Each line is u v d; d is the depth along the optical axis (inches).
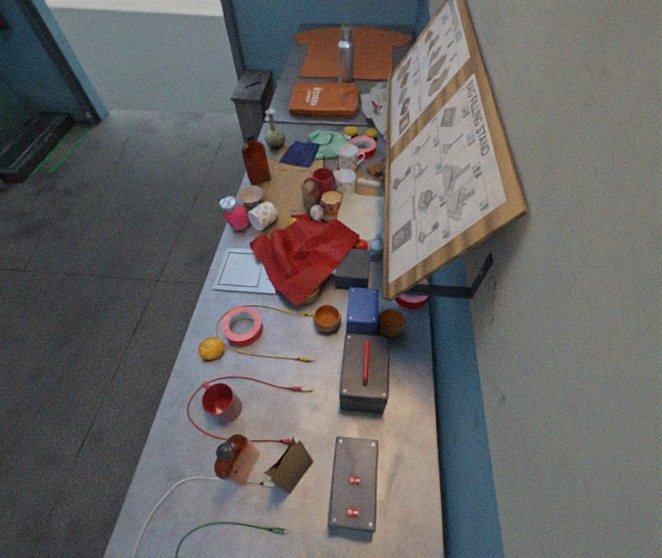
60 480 62.84
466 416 30.08
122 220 99.19
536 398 19.01
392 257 32.10
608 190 14.56
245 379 40.08
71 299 84.55
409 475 34.34
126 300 84.07
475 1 36.61
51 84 118.34
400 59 82.88
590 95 16.22
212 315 44.88
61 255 92.39
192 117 128.08
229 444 28.47
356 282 44.99
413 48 47.84
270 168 61.01
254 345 42.43
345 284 45.61
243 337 41.39
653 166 12.37
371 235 51.92
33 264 90.87
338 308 45.09
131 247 93.46
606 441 13.66
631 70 13.75
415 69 44.27
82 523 59.16
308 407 38.18
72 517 59.66
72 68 113.38
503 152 24.19
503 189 22.84
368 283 45.02
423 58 43.27
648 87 12.85
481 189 24.75
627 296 13.13
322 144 62.78
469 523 27.57
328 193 53.90
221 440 36.48
